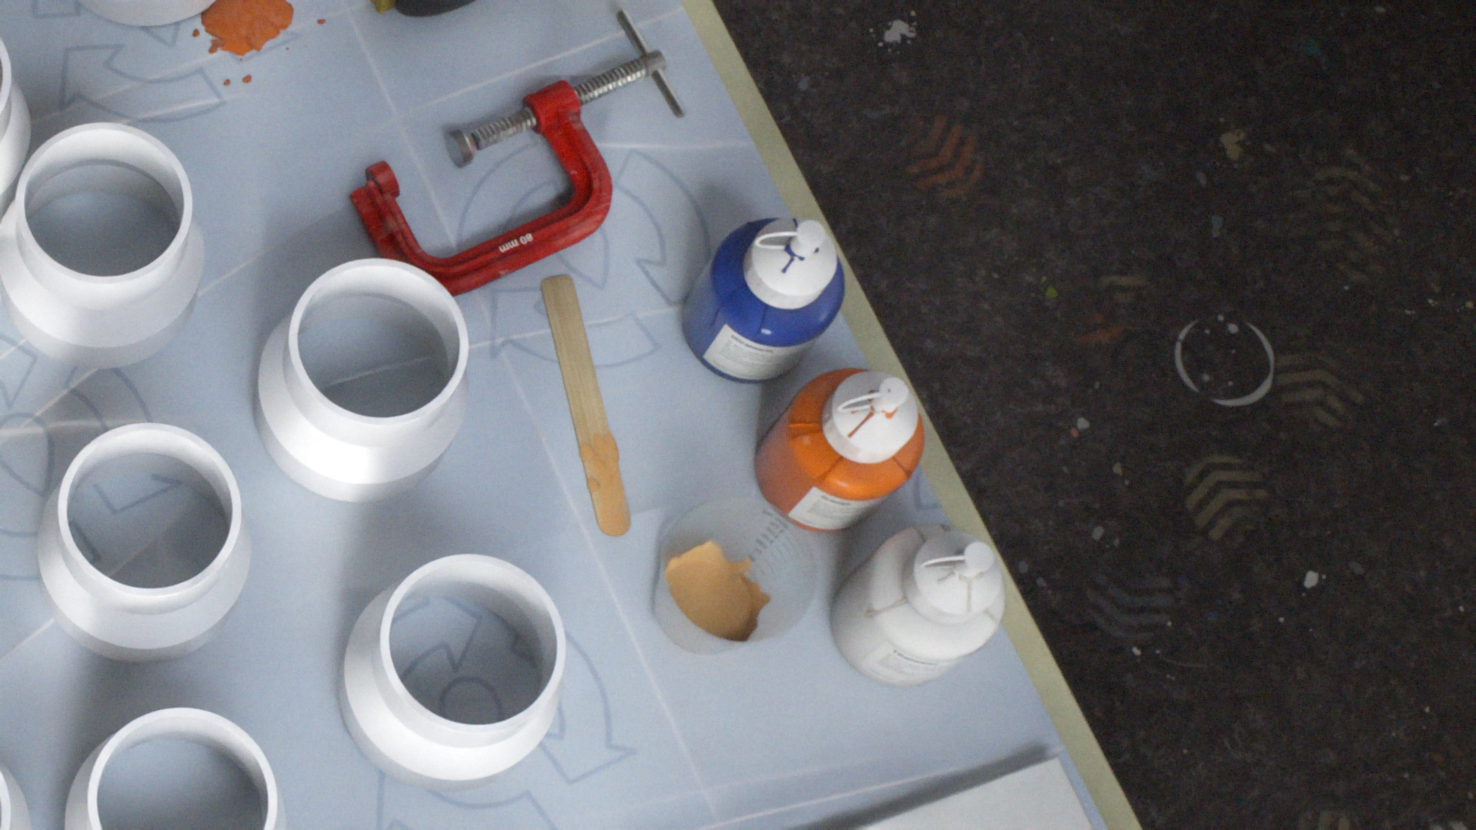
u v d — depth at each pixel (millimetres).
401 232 1447
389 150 1480
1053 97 2299
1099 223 2265
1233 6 2329
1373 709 2141
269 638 1395
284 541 1411
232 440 1427
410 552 1410
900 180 2273
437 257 1445
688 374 1443
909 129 2288
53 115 1483
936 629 1322
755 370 1417
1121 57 2312
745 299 1374
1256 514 2189
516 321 1451
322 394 1436
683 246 1466
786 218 1362
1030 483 2193
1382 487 2198
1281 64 2313
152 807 1367
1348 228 2267
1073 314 2239
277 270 1457
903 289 2243
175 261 1369
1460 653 2156
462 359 1339
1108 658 2150
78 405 1432
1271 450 2206
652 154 1482
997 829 1351
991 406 2213
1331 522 2188
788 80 2300
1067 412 2213
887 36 2313
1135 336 2234
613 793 1373
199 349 1443
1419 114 2300
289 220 1466
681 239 1467
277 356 1382
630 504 1421
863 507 1371
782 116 2290
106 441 1322
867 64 2306
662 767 1378
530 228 1449
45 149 1369
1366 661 2153
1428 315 2244
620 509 1417
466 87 1492
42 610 1398
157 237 1462
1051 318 2238
